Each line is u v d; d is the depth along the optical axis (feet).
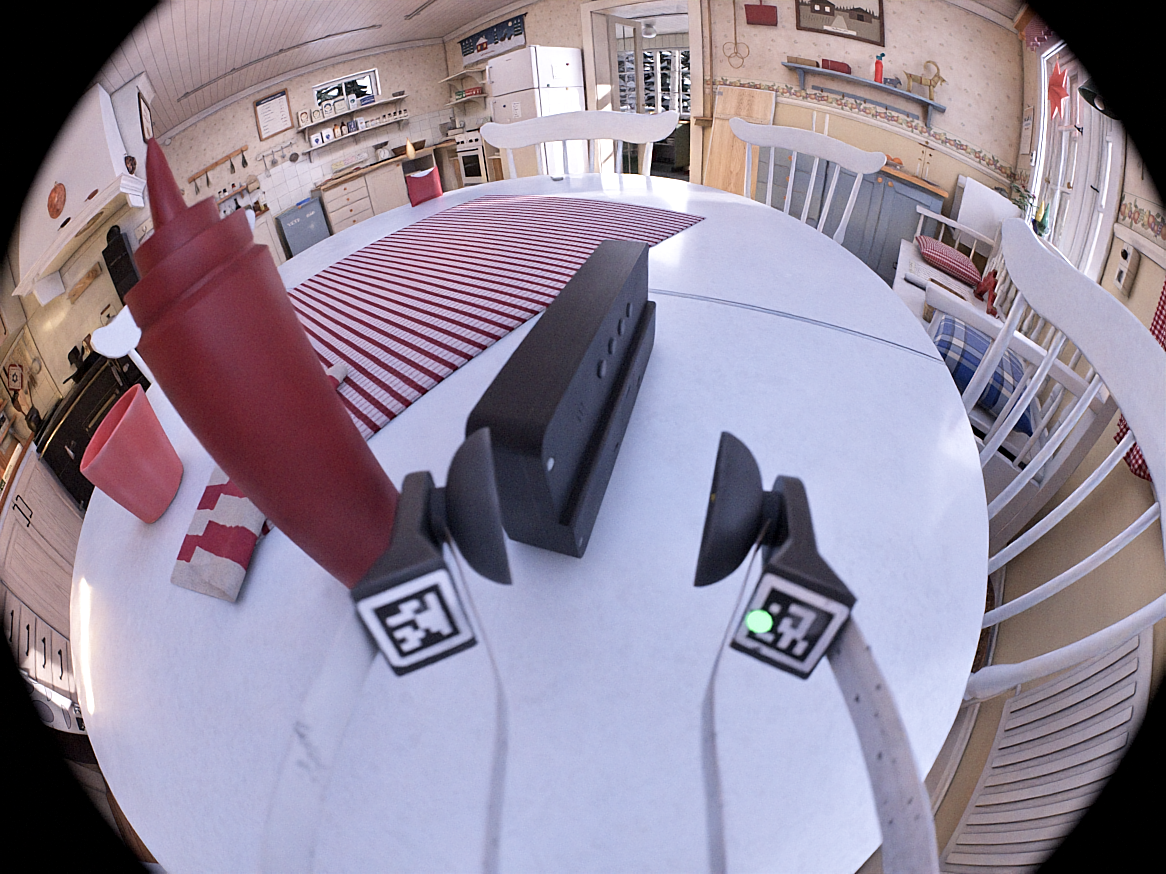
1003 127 2.362
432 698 0.432
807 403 0.776
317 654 0.459
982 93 2.206
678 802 0.328
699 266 1.265
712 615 0.502
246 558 0.538
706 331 0.972
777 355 0.895
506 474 0.439
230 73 3.306
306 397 0.330
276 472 0.316
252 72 4.203
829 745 0.344
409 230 1.951
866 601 0.477
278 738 0.344
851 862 0.199
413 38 8.055
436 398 0.852
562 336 0.502
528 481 0.436
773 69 5.255
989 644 1.713
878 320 1.030
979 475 0.596
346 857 0.228
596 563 0.572
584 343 0.488
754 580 0.531
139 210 2.537
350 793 0.311
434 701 0.429
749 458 0.280
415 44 8.562
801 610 0.199
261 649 0.446
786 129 3.140
